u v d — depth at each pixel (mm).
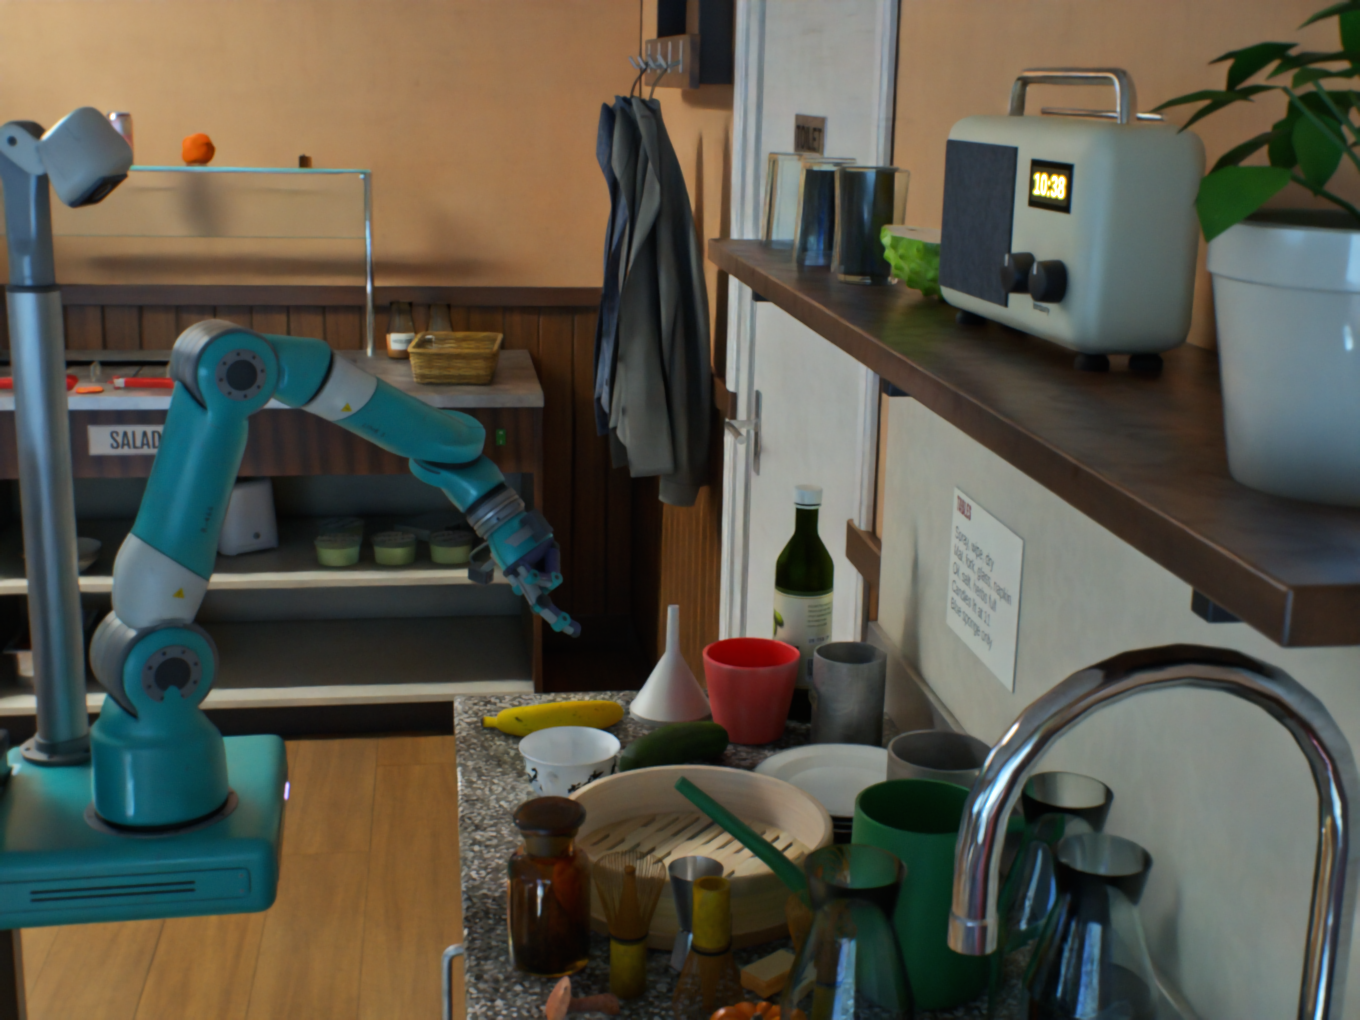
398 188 4546
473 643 4596
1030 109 1618
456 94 4512
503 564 1799
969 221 1225
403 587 4784
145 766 1646
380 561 4245
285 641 4576
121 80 4376
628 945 1357
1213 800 1182
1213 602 757
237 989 3073
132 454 3967
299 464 4033
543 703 2005
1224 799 1166
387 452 4059
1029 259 1118
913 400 1908
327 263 4563
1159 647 858
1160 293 1070
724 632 3282
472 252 4615
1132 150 1045
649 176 3238
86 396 3885
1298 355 738
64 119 1673
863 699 1845
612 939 1364
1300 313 731
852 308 1363
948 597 1780
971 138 1226
